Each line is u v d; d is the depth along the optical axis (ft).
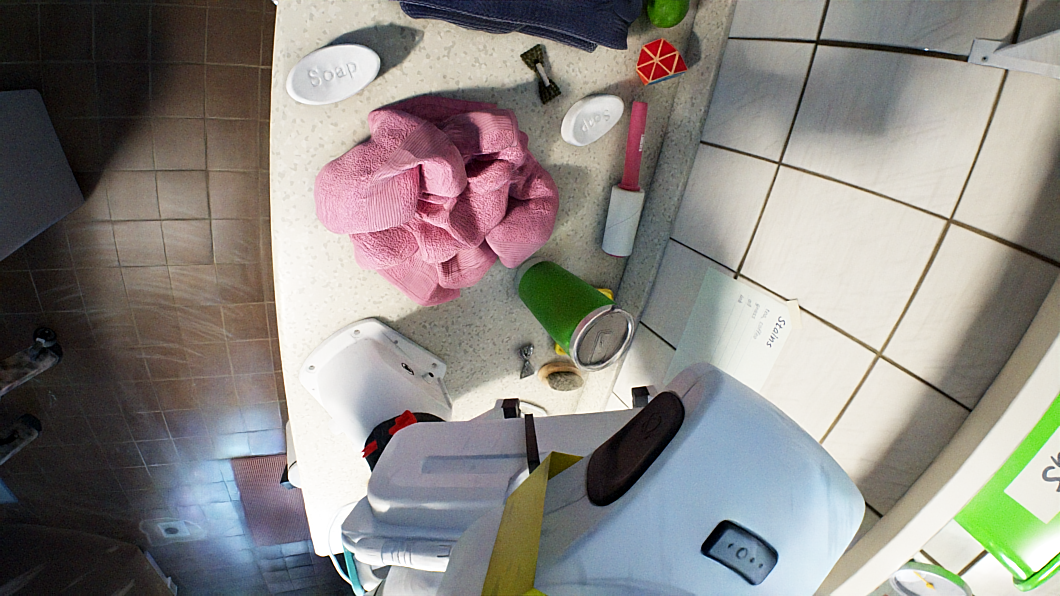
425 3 1.082
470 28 1.240
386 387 1.580
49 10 2.124
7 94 1.948
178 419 4.339
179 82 2.925
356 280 1.594
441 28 1.280
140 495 4.516
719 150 1.711
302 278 1.489
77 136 2.678
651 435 0.289
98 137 2.776
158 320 3.751
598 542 0.251
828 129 1.262
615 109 1.619
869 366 1.178
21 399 3.257
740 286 1.659
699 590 0.246
